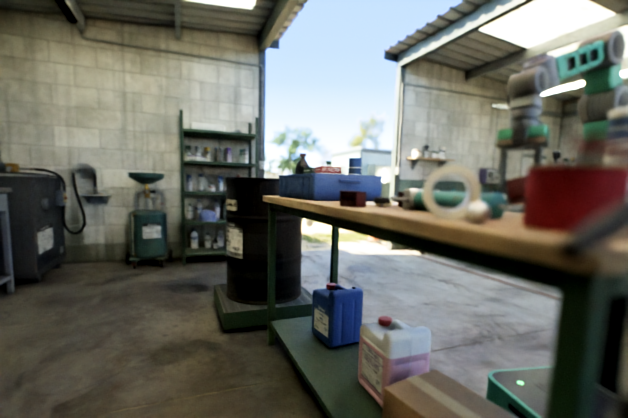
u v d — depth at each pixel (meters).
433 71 5.408
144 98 4.176
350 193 1.120
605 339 1.279
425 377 1.161
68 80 3.881
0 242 3.073
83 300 2.853
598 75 1.045
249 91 4.615
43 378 1.724
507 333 2.421
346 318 1.783
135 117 4.164
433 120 5.520
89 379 1.726
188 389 1.665
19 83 3.726
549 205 0.549
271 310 2.119
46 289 3.111
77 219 4.072
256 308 2.358
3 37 3.632
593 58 0.995
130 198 4.250
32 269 3.184
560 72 0.920
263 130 4.745
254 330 2.357
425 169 5.577
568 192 0.529
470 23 3.932
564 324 0.485
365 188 1.616
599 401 1.227
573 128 6.401
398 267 4.349
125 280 3.459
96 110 4.011
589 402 0.481
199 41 4.321
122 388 1.658
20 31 3.677
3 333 2.210
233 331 2.332
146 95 4.180
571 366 0.477
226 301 2.481
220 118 4.522
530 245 0.498
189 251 4.298
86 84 3.946
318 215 1.331
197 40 4.311
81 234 4.105
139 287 3.243
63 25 3.805
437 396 1.056
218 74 4.452
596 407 1.193
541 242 0.482
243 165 4.260
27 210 3.117
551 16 3.869
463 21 4.027
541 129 0.852
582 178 0.518
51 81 3.825
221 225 4.692
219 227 4.686
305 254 5.013
